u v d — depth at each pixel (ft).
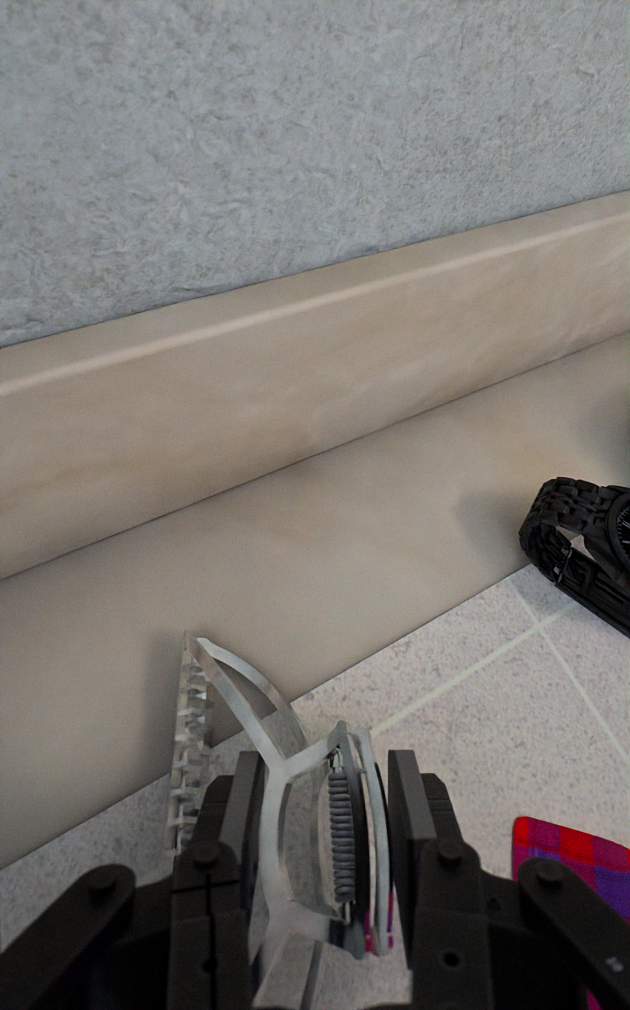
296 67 0.538
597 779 0.600
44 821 0.540
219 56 0.498
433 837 0.409
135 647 0.652
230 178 0.579
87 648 0.647
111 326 0.585
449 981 0.285
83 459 0.623
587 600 0.732
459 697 0.642
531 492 0.849
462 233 0.772
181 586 0.705
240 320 0.612
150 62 0.475
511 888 0.383
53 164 0.489
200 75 0.501
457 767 0.596
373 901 0.518
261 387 0.691
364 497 0.817
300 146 0.594
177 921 0.335
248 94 0.532
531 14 0.629
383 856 0.462
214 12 0.474
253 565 0.732
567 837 0.560
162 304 0.637
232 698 0.528
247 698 0.627
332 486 0.825
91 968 0.333
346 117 0.599
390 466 0.859
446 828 0.437
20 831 0.533
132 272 0.593
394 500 0.818
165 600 0.692
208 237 0.611
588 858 0.549
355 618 0.697
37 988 0.296
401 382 0.839
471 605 0.717
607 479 0.878
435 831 0.415
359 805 0.457
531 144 0.763
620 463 0.902
